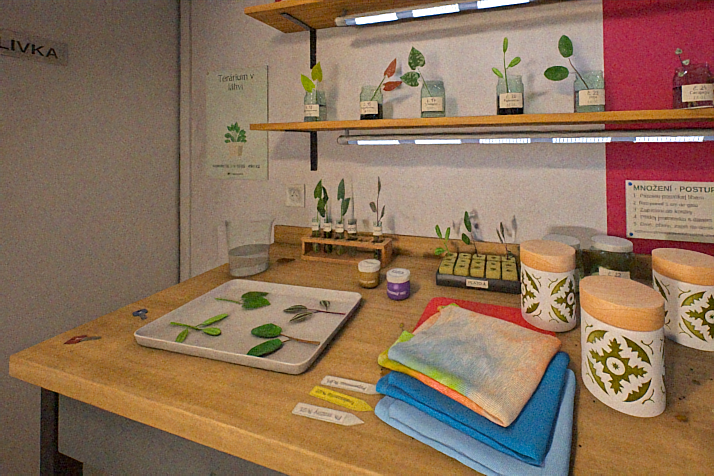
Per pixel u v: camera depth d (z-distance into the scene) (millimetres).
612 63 851
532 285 602
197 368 500
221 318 625
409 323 619
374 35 1058
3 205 839
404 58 1026
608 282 479
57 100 945
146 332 581
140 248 1159
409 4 923
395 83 958
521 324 606
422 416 396
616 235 843
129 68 1132
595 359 436
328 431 389
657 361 407
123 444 490
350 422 399
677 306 551
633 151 834
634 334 406
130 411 448
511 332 523
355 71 1077
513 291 734
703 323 532
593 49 865
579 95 770
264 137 1177
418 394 416
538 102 905
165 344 537
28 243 883
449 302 692
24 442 870
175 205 1286
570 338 567
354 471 345
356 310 669
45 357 530
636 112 684
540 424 362
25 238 877
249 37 1212
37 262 899
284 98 1161
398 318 637
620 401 412
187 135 1280
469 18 966
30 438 881
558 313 581
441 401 406
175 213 1286
